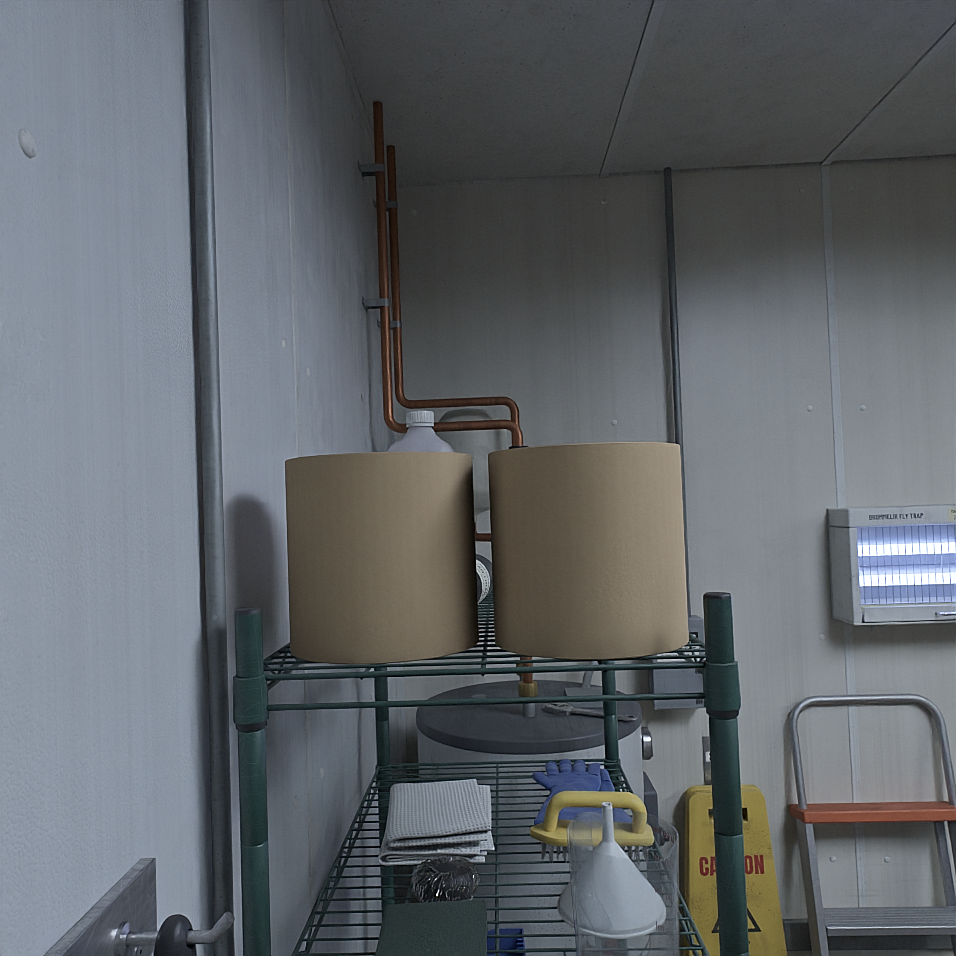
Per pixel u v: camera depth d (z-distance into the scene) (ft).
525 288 6.921
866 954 6.652
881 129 6.252
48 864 1.499
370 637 2.323
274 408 3.140
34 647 1.477
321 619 2.370
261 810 2.204
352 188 5.174
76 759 1.607
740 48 5.040
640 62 5.126
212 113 2.558
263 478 2.957
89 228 1.740
